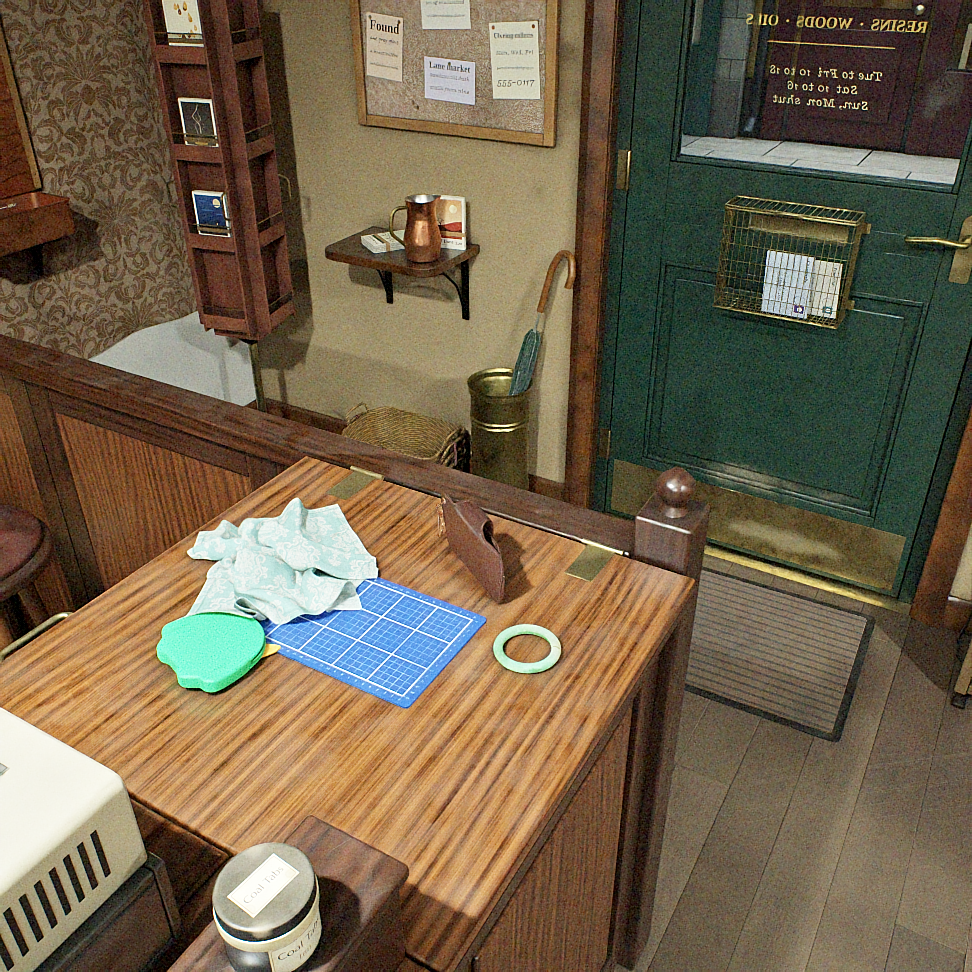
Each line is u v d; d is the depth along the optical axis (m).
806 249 2.307
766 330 2.460
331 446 1.529
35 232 2.364
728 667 2.398
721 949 1.759
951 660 2.425
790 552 2.727
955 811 2.023
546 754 0.972
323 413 3.402
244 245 2.685
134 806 0.919
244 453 1.633
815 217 2.166
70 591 2.207
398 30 2.529
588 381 2.744
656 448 2.812
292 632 1.134
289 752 0.976
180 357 3.129
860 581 2.655
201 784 0.941
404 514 1.357
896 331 2.295
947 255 2.153
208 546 1.255
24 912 0.647
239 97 2.469
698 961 1.739
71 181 2.602
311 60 2.731
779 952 1.753
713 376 2.599
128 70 2.665
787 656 2.432
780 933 1.785
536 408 2.903
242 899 0.621
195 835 0.901
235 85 2.452
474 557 1.203
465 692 1.049
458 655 1.101
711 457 2.721
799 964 1.733
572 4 2.279
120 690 1.055
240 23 2.498
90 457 1.894
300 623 1.148
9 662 1.095
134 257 2.858
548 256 2.634
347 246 2.719
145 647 1.116
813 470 2.578
